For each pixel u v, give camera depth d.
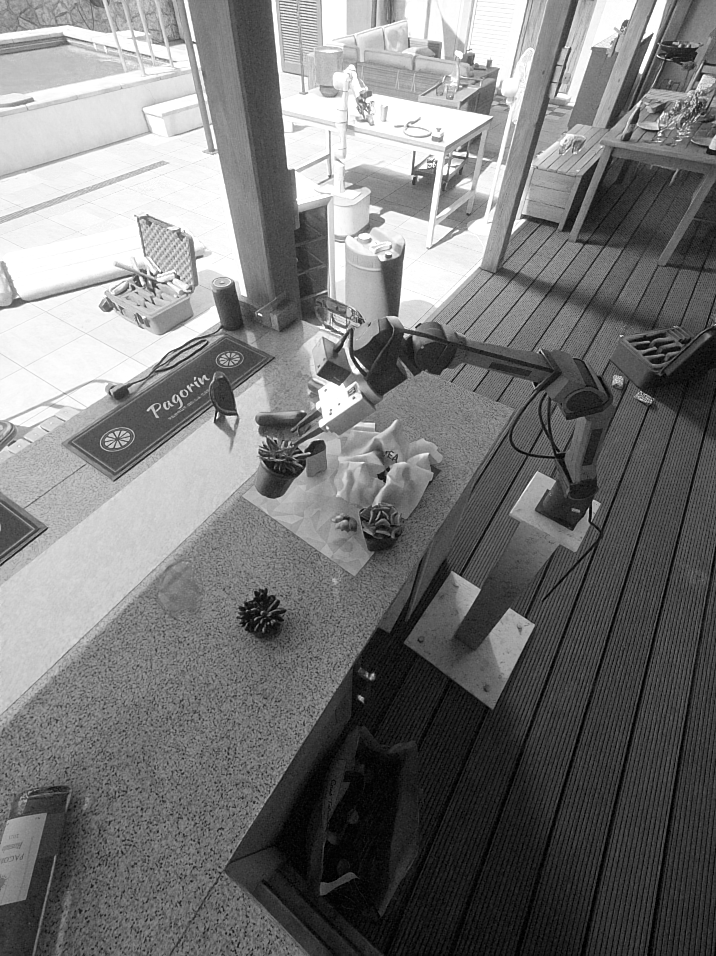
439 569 1.994
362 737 1.344
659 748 1.587
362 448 1.174
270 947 0.628
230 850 0.689
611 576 1.988
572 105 6.689
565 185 3.879
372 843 1.413
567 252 3.873
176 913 0.647
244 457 1.173
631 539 2.109
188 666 0.850
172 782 0.739
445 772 1.527
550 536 1.019
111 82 5.180
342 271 3.618
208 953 0.624
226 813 0.716
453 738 1.589
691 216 3.441
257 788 0.736
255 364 1.407
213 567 0.977
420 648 1.765
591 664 1.754
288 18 7.106
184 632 0.889
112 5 8.011
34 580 0.952
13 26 7.107
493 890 1.353
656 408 2.670
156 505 1.074
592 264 3.799
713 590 1.957
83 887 0.663
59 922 0.641
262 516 1.061
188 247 2.891
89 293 3.341
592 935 1.302
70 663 0.851
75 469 1.140
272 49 1.076
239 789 0.735
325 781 1.325
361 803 1.471
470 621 1.623
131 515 1.056
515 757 1.560
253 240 1.356
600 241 4.007
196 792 0.732
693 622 1.867
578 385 0.707
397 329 0.643
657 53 5.870
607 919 1.321
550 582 1.964
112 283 3.435
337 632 0.894
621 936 1.301
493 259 3.566
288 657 0.863
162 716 0.798
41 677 0.836
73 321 3.117
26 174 4.699
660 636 1.828
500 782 1.513
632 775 1.535
